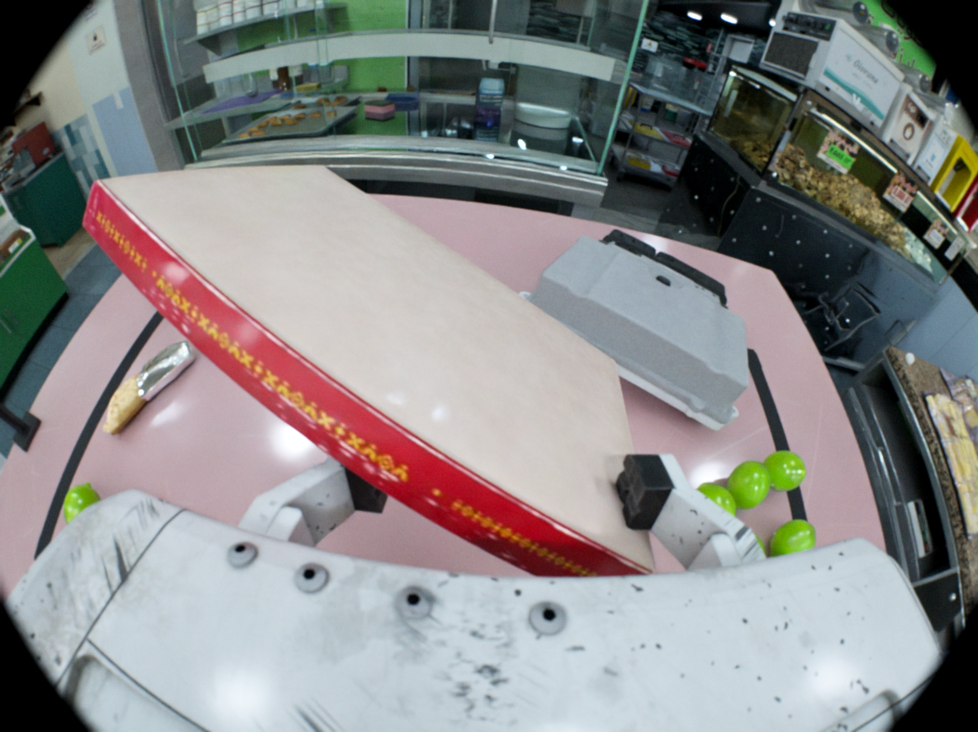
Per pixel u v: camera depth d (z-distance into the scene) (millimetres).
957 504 350
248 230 96
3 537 155
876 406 738
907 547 468
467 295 155
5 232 795
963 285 893
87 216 65
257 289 80
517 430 100
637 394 421
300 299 87
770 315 564
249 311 72
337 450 76
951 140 491
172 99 1785
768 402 435
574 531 79
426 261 159
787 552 271
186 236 76
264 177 132
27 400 1018
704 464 369
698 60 4715
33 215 1496
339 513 88
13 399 983
